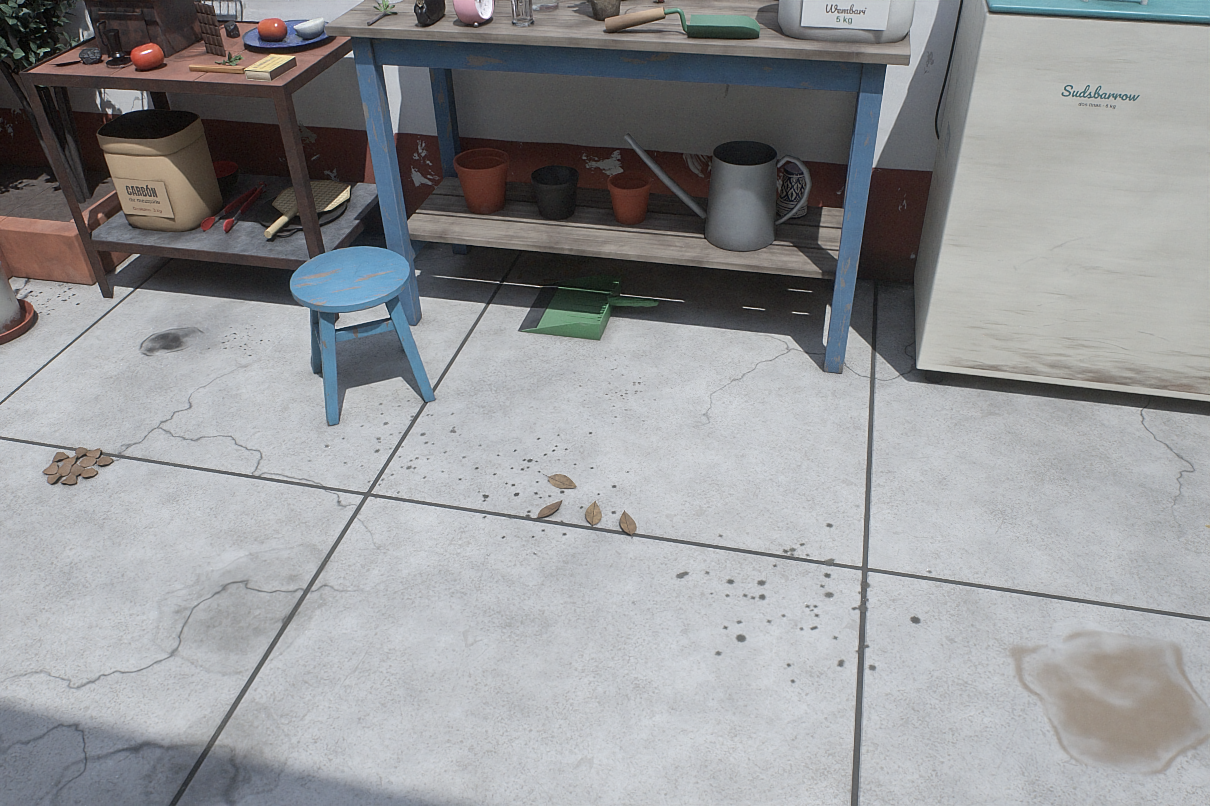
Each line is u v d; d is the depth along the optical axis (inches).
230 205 104.90
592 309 101.08
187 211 100.65
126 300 105.09
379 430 86.10
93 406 89.88
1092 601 68.88
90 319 102.15
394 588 71.28
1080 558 72.06
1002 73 71.62
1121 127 71.89
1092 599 68.97
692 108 98.51
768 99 96.20
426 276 107.65
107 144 96.95
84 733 61.87
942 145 88.41
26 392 91.90
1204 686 62.80
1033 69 70.96
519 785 58.48
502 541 74.88
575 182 95.18
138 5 90.70
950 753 59.49
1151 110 70.70
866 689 63.38
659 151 102.07
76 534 76.42
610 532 75.54
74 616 69.69
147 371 94.22
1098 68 69.88
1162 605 68.29
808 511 76.76
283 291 105.79
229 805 57.75
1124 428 84.02
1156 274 77.85
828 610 68.74
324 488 80.30
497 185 96.58
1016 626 67.17
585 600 69.99
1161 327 80.40
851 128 96.00
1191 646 65.38
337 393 85.60
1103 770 58.26
